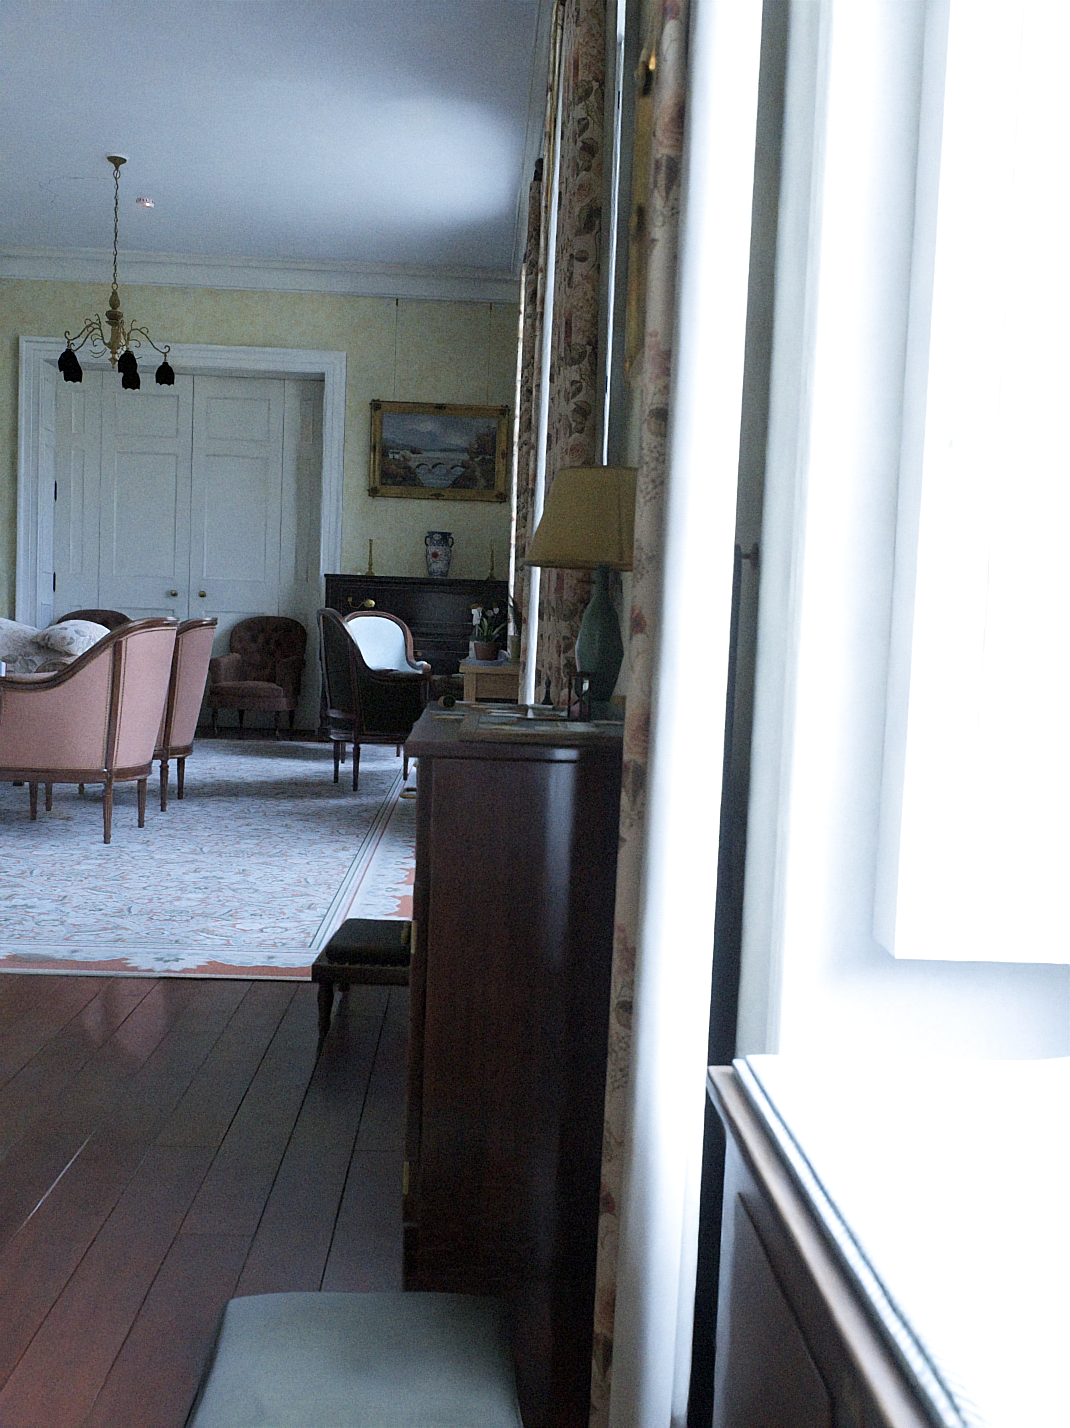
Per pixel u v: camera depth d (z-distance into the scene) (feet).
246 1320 5.587
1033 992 5.068
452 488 34.900
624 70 12.109
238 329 34.546
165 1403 5.388
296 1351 5.355
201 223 31.038
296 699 35.040
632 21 12.082
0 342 34.351
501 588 33.808
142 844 17.925
